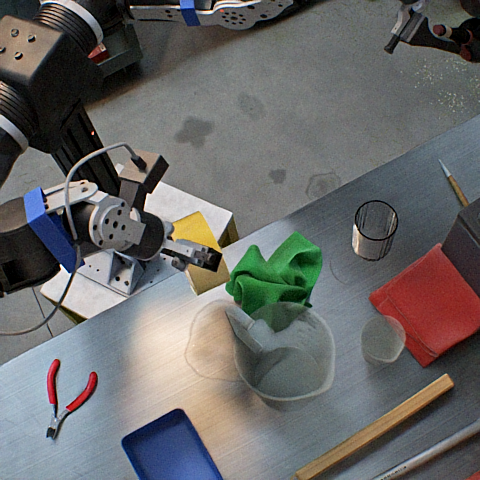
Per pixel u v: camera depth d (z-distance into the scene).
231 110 2.234
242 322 0.893
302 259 1.093
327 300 1.074
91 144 1.082
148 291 1.104
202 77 2.295
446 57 2.252
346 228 1.118
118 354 1.068
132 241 0.749
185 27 2.387
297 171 2.130
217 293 1.094
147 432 1.012
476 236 0.927
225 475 0.984
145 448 1.006
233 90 2.264
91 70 0.942
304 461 0.983
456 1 2.345
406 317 1.035
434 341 1.005
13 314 2.026
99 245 0.717
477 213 0.934
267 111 2.222
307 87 2.246
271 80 2.268
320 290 1.082
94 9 0.906
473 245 0.948
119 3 0.915
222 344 1.061
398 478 0.960
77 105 0.990
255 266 1.062
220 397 1.030
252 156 2.162
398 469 0.945
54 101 0.890
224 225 1.562
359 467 0.972
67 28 0.885
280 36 2.335
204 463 0.991
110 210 0.710
